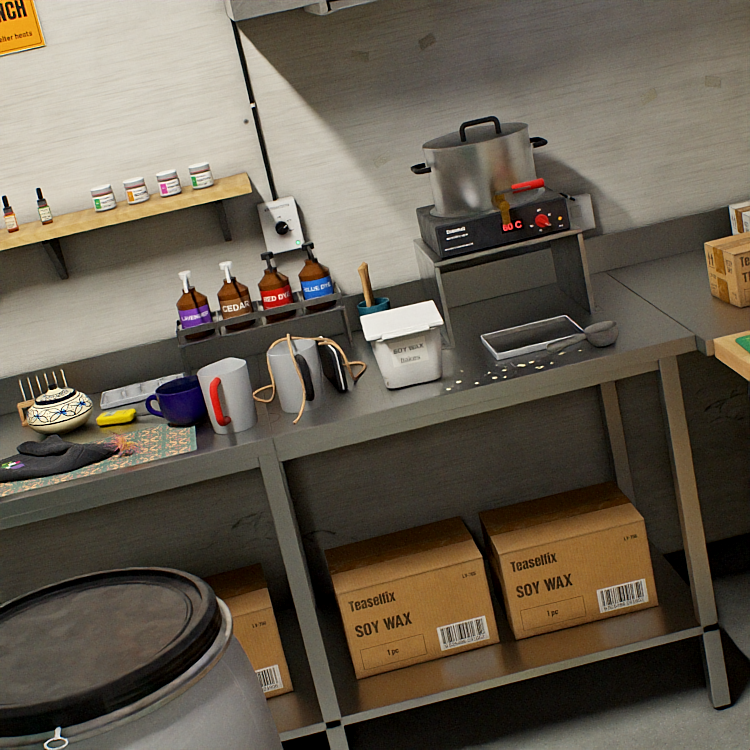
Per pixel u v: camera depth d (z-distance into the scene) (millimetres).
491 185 3155
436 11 3370
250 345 3508
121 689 1853
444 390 2928
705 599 3149
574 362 2922
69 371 3471
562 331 3136
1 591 3615
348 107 3404
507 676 3139
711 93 3501
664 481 3757
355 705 3153
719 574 3839
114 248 3424
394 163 3452
